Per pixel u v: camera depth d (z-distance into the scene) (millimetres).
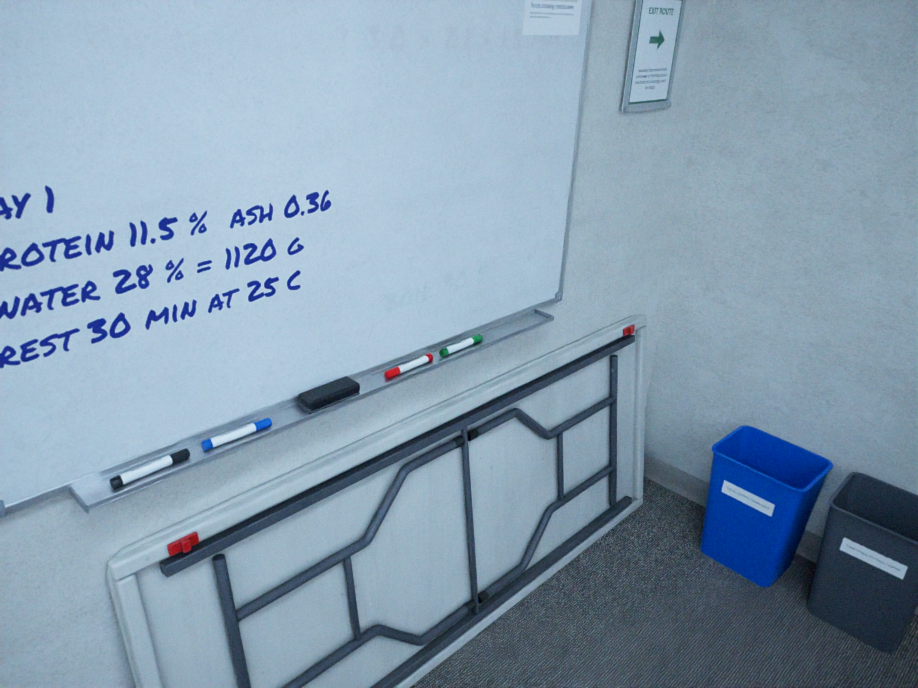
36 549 1242
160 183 1175
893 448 2242
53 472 1205
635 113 2123
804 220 2241
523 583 2264
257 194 1308
